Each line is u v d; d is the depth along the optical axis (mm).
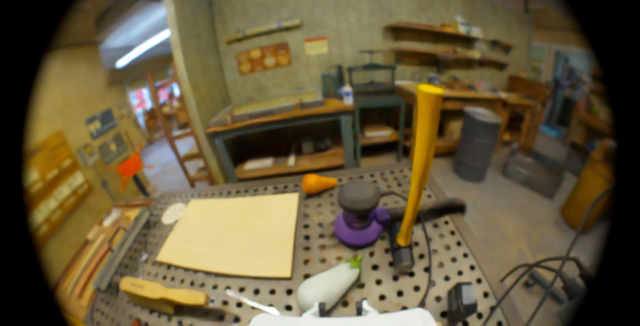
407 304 299
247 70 2072
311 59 2071
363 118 2502
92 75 1151
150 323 249
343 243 460
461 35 1689
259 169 2091
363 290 350
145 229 547
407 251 365
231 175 1947
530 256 802
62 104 786
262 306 334
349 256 433
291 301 346
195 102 1512
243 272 395
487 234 1140
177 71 1305
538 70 4066
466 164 1690
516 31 1579
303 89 2182
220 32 1775
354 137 2241
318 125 2533
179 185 2437
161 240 503
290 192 675
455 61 2029
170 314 286
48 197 620
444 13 1666
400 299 313
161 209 708
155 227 563
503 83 2125
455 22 1583
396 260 363
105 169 1489
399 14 1745
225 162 1859
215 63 1869
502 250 966
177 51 1206
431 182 609
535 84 1488
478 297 254
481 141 1450
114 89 3473
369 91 2135
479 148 1501
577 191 722
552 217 949
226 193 711
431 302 287
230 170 1913
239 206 609
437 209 456
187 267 404
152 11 1944
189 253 441
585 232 596
